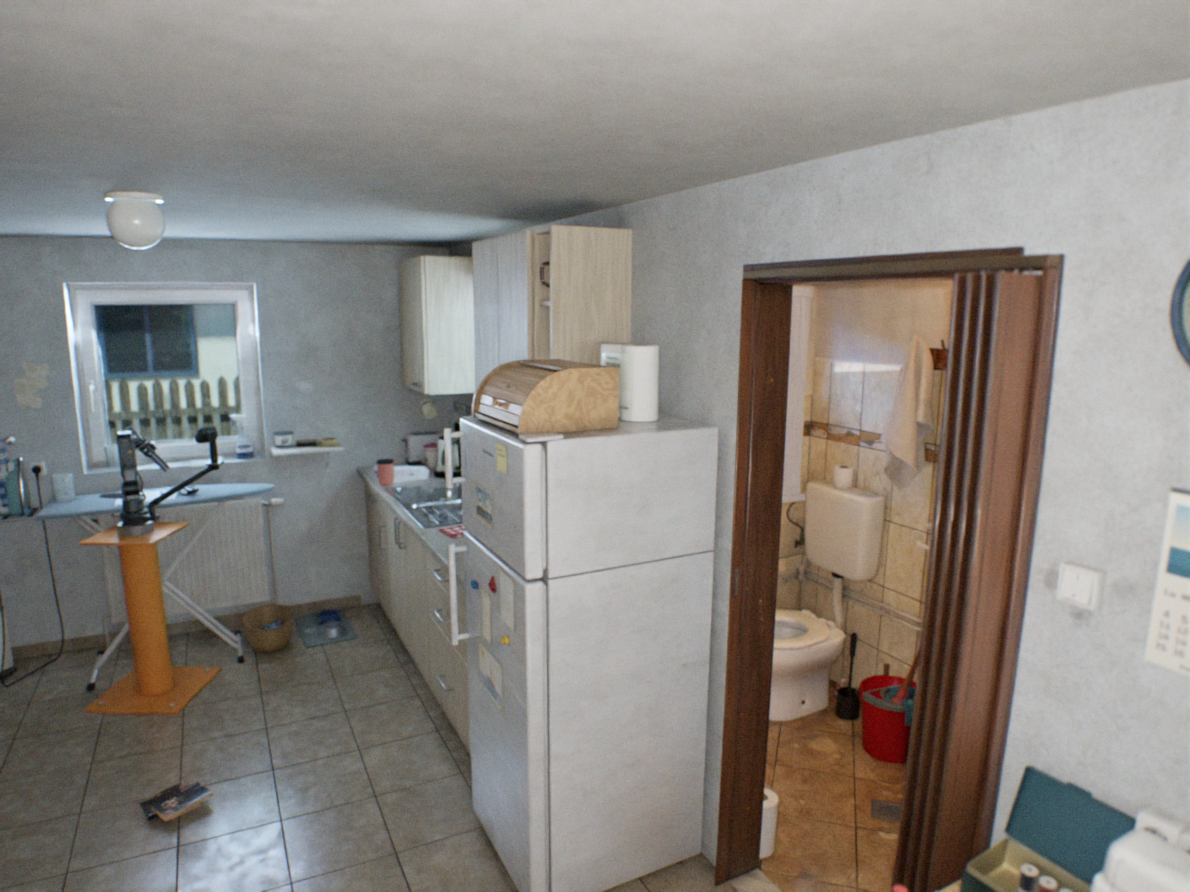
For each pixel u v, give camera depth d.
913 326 3.034
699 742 2.299
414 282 3.940
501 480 2.032
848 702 3.235
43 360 3.556
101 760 2.872
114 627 3.894
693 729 2.278
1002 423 1.269
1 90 1.138
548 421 1.995
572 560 1.979
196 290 3.944
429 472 4.244
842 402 3.413
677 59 1.057
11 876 2.231
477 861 2.392
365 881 2.292
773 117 1.373
